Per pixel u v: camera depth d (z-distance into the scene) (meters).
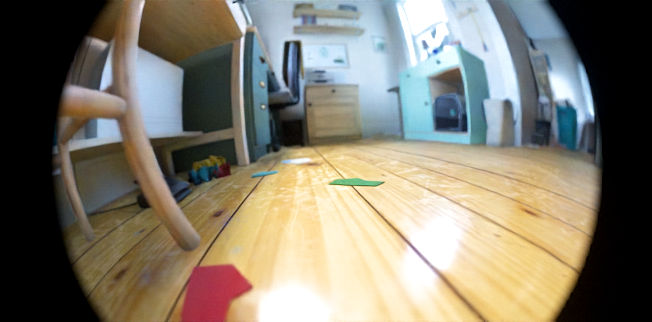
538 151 0.365
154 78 0.285
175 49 0.367
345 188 0.284
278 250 0.131
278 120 1.837
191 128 0.625
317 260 0.118
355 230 0.156
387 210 0.189
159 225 0.145
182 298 0.056
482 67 0.717
